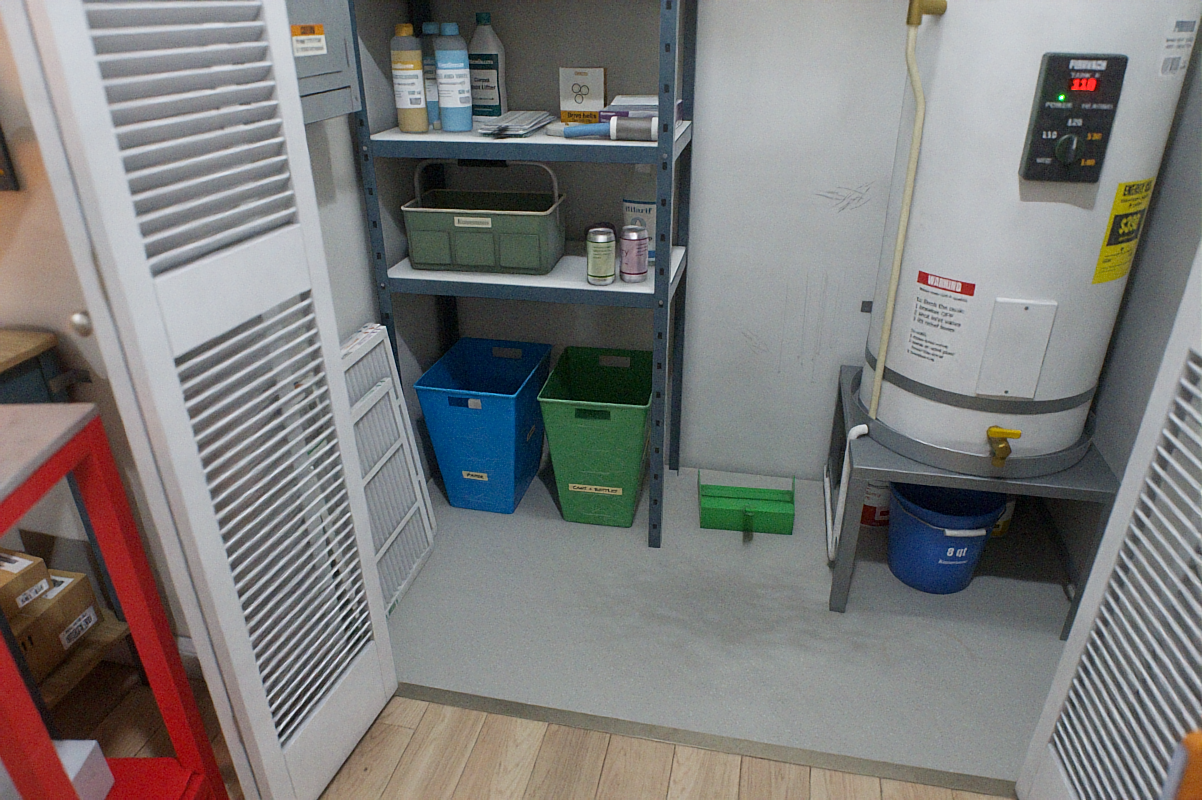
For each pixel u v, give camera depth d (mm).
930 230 1561
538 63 2033
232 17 1026
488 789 1469
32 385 1334
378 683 1592
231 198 1063
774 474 2420
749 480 2407
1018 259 1476
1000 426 1626
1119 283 1536
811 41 1877
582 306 2309
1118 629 1138
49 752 943
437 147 1759
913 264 1618
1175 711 1112
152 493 1049
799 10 1854
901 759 1516
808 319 2182
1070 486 1627
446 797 1455
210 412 1069
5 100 1192
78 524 1590
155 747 1552
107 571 1547
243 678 1199
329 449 1371
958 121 1452
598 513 2185
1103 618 1195
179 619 1653
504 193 2060
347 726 1501
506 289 1877
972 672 1710
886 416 1779
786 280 2147
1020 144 1397
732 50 1923
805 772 1494
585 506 2179
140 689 1686
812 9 1847
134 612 1176
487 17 1909
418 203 1999
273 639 1370
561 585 1985
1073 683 1258
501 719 1614
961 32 1403
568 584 1988
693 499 2319
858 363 2207
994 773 1483
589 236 1811
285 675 1319
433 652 1783
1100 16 1278
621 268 1862
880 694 1661
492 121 1817
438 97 1828
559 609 1907
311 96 1459
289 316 1212
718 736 1567
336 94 1541
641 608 1907
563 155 1708
